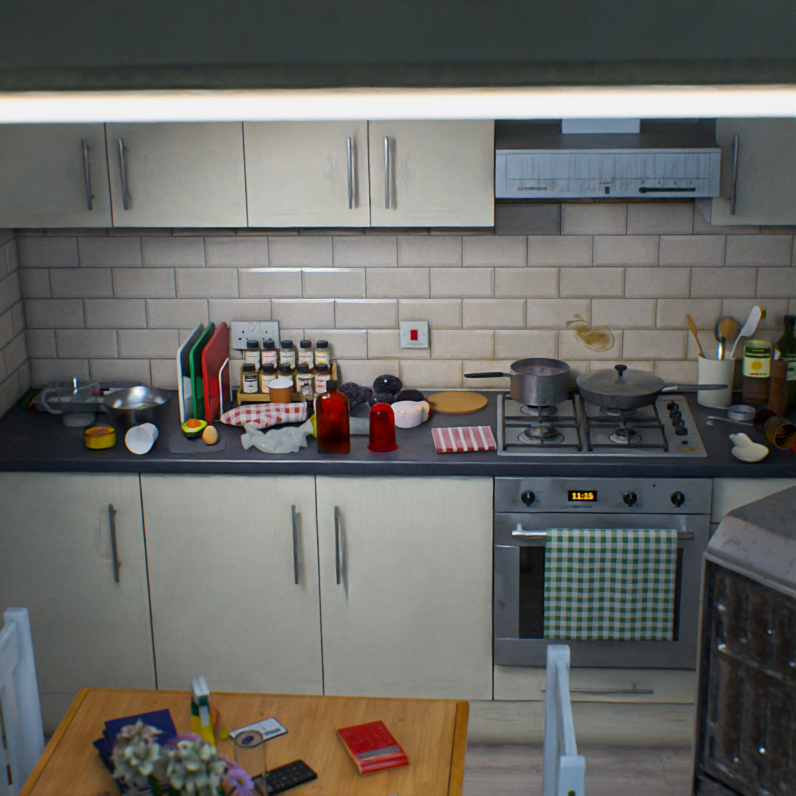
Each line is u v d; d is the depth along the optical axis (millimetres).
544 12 1559
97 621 4143
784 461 3859
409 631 4090
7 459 3977
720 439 4026
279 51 1590
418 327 4399
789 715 3299
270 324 4413
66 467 3972
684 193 3763
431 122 3886
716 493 3898
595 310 4366
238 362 4493
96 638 4161
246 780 2197
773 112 1629
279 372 4423
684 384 4423
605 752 4143
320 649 4126
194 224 4017
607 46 1566
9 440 4114
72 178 3997
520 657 4066
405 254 4348
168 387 4536
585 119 3995
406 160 3923
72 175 3995
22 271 4441
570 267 4333
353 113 1657
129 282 4430
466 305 4386
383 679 4145
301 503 3984
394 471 3915
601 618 3932
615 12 1554
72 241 4400
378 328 4431
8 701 2851
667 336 4378
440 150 3908
